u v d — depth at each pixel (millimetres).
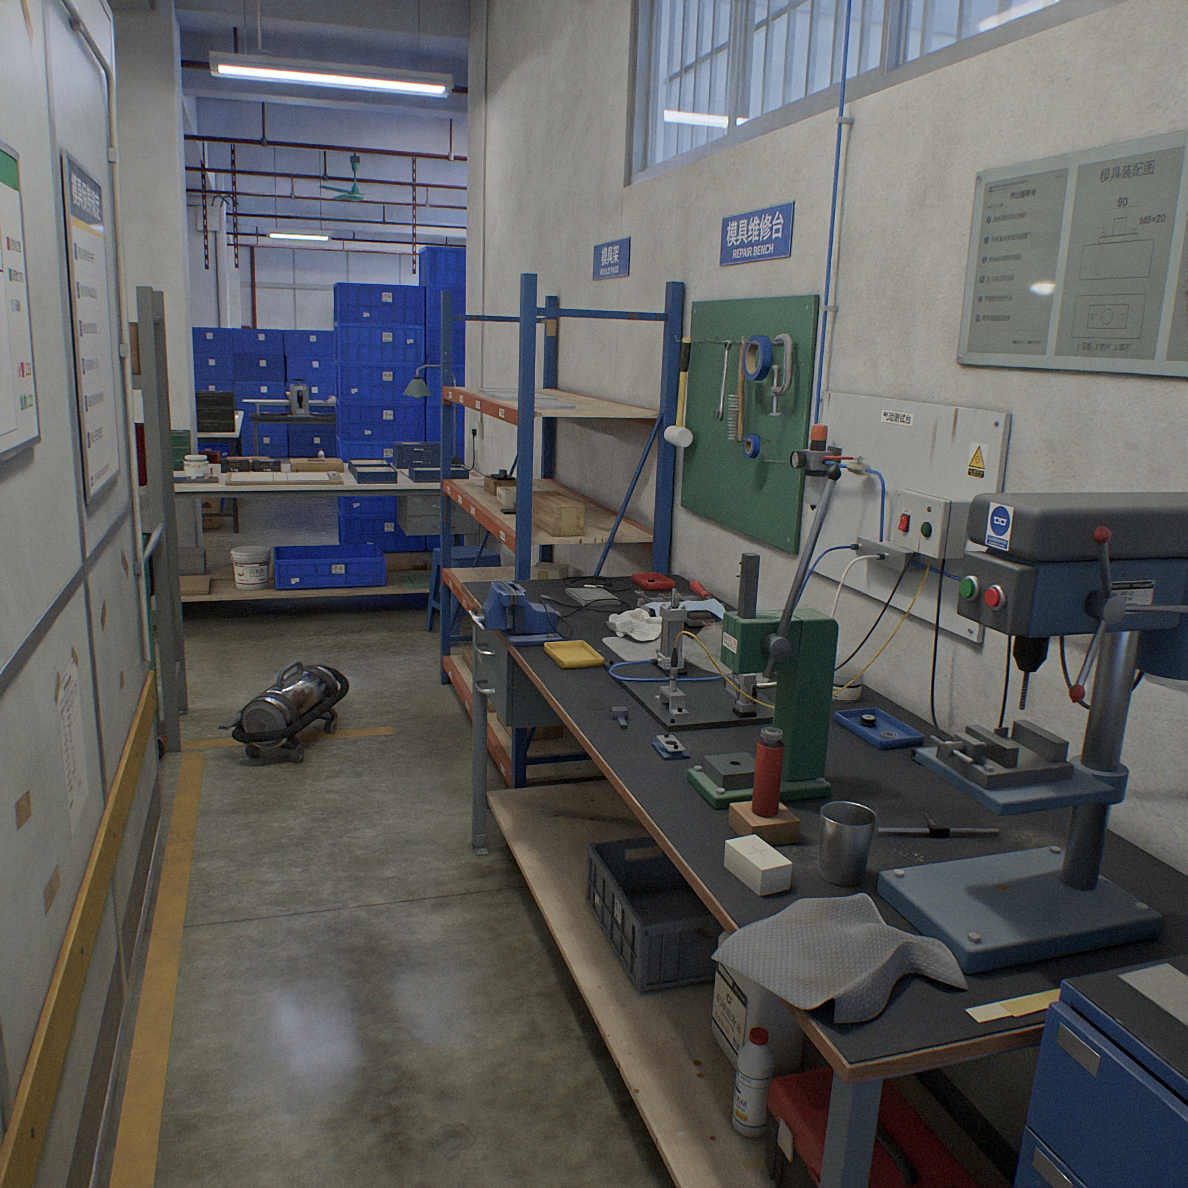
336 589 5689
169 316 5892
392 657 5121
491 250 5740
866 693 2209
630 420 3535
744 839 1449
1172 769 1492
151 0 5429
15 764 1483
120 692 2537
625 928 2324
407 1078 2214
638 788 1698
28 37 1711
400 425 7354
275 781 3662
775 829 1513
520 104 4995
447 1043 2331
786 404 2539
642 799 1658
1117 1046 1057
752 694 2064
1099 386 1597
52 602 1783
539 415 3151
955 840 1552
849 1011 1113
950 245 1930
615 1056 2049
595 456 4078
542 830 2987
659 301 3359
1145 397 1512
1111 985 1030
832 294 2341
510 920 2843
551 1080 2226
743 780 1654
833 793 1705
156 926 2738
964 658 1946
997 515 1186
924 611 2038
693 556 3178
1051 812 1658
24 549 1596
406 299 7154
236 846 3188
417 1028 2378
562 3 4258
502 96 5350
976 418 1862
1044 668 1741
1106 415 1586
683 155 3169
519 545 3181
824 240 2363
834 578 2361
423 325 7225
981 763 1238
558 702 2095
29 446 1599
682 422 3071
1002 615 1174
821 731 1682
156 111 5614
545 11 4509
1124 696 1278
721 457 2915
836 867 1403
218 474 5662
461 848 3236
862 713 2056
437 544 7650
